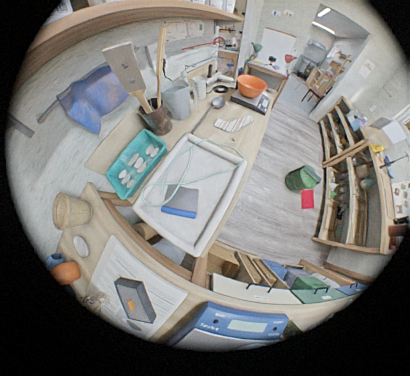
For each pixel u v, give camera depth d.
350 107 0.836
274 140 1.472
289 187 1.072
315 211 0.905
